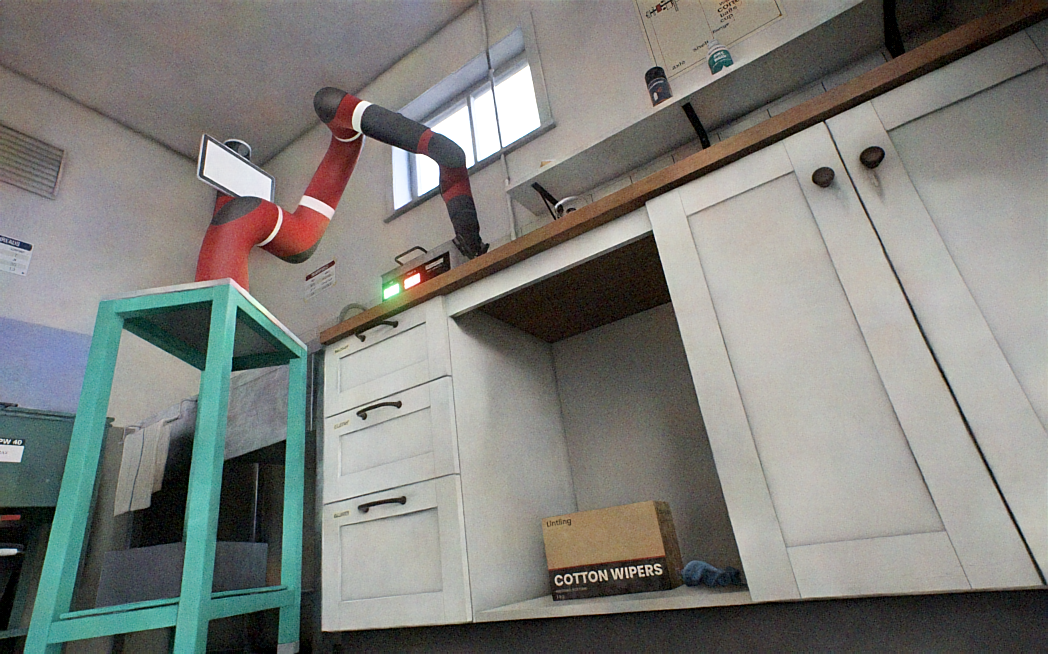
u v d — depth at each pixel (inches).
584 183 75.80
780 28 67.77
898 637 30.96
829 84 62.06
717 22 73.11
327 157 68.46
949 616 30.05
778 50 58.74
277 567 93.39
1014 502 28.17
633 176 73.64
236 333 59.14
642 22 80.46
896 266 33.90
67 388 97.05
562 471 64.50
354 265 104.43
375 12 104.80
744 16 71.03
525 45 93.17
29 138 104.97
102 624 38.97
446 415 51.21
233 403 72.97
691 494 57.96
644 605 37.65
